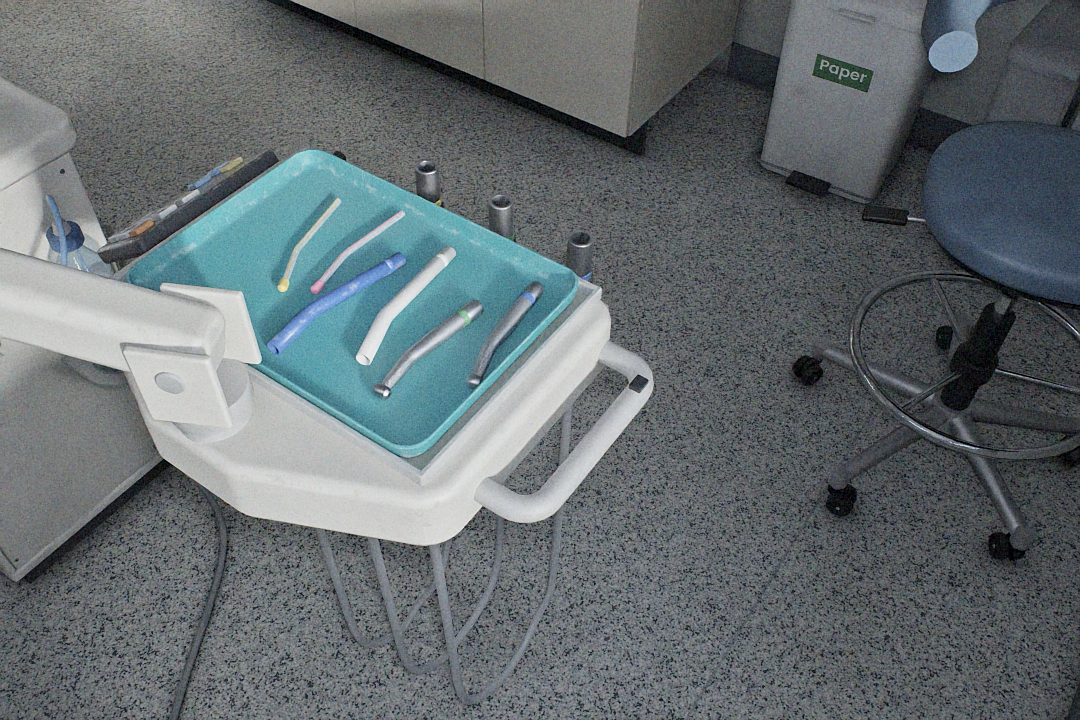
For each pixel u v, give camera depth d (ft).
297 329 2.738
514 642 5.259
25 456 4.918
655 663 5.191
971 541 5.720
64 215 4.479
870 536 5.733
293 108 8.560
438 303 2.861
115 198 7.703
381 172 7.973
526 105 8.584
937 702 5.070
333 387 2.641
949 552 5.669
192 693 5.046
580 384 2.872
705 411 6.346
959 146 4.912
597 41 7.327
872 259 7.351
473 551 5.628
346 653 5.204
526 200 7.759
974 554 5.662
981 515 5.842
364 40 9.308
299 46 9.241
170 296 2.361
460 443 2.519
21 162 4.125
